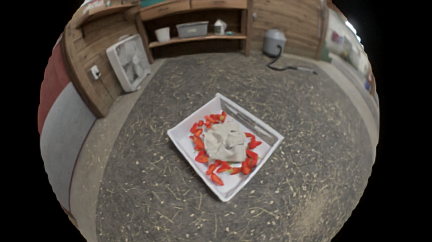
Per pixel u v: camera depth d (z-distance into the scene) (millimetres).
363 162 338
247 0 962
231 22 1526
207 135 629
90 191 446
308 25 1259
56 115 373
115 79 1052
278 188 478
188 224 405
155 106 944
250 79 1133
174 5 1019
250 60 1483
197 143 602
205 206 462
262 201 450
